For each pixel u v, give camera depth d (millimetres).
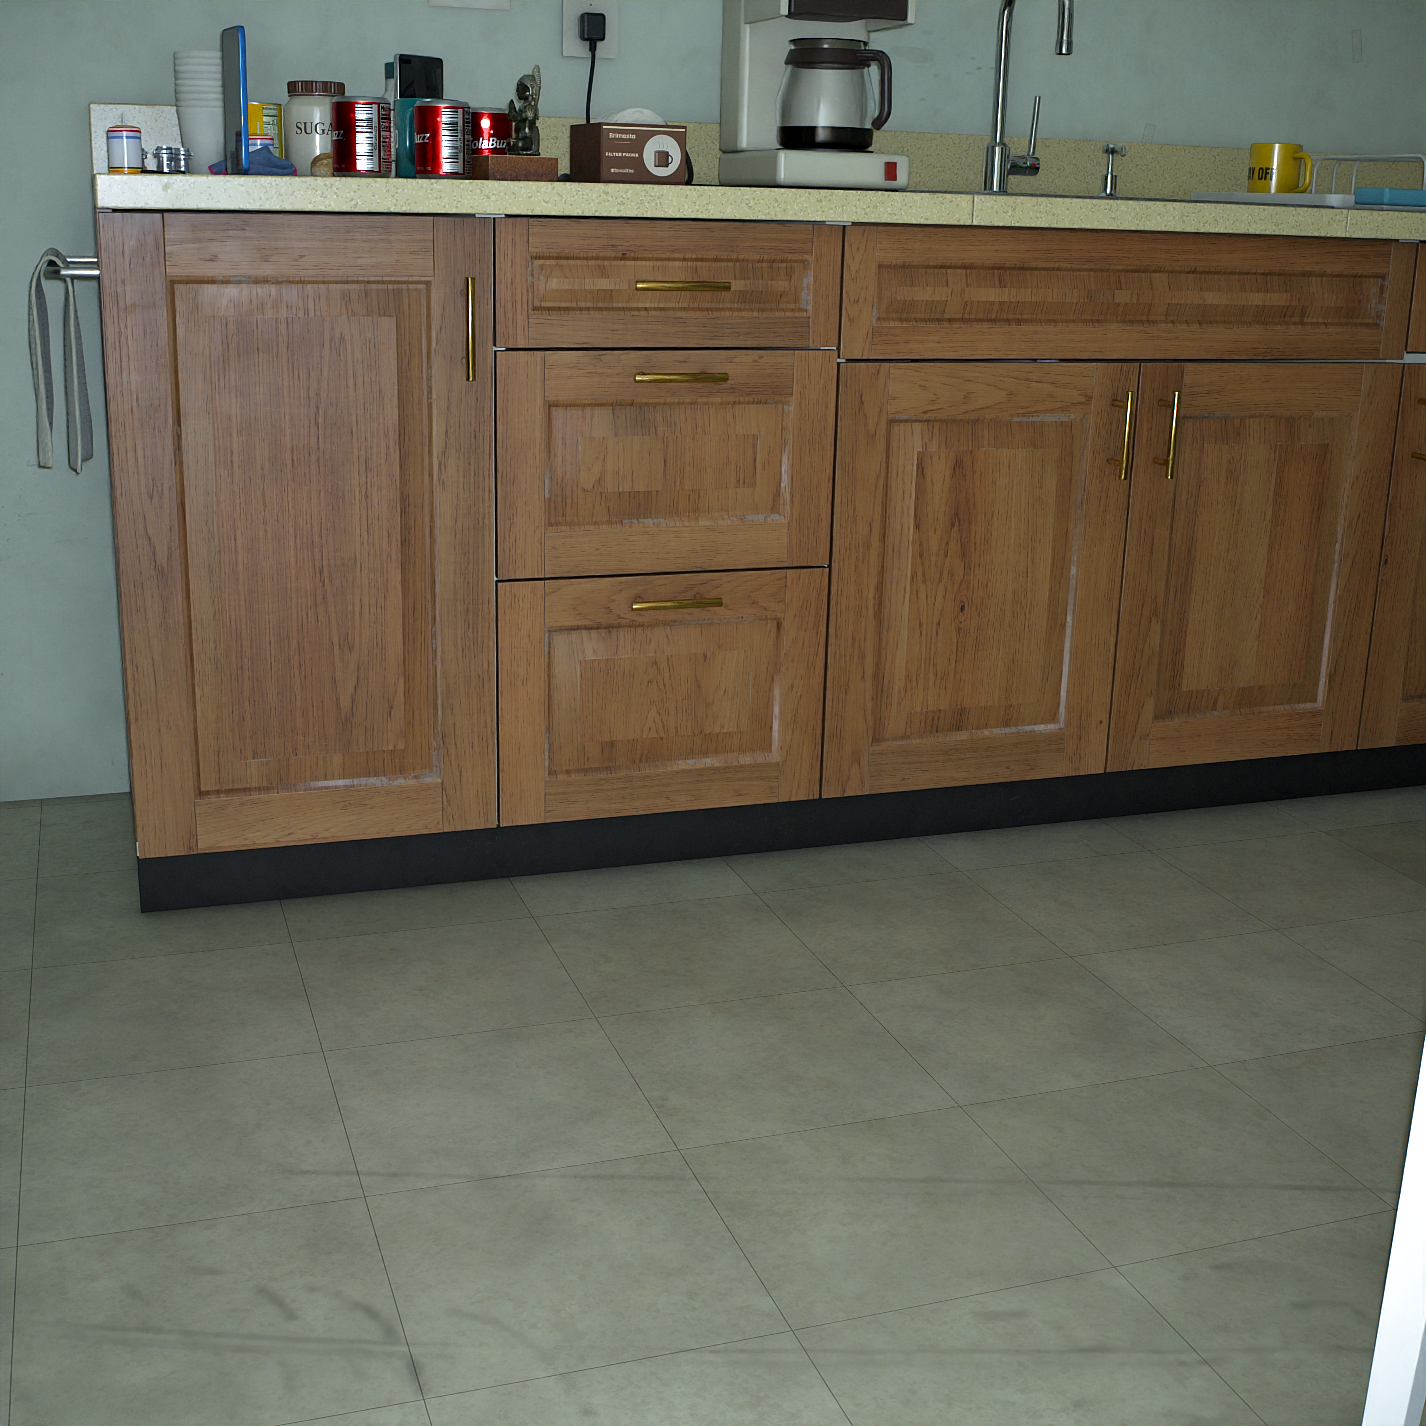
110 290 1975
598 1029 1979
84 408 2205
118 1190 1628
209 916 2256
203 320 2019
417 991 2061
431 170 2083
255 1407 1340
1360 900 2407
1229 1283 1531
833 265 2247
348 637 2172
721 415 2259
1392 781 2882
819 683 2400
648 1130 1766
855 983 2114
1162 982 2136
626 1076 1874
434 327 2106
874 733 2454
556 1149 1725
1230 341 2468
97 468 2572
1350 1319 1482
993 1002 2071
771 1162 1712
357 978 2090
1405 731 2760
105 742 2681
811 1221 1614
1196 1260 1564
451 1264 1532
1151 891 2423
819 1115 1804
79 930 2200
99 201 1910
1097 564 2493
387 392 2108
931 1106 1827
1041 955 2206
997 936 2260
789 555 2335
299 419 2083
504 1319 1458
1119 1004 2073
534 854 2417
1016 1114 1815
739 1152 1729
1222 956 2215
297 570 2130
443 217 2074
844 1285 1518
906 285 2289
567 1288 1503
